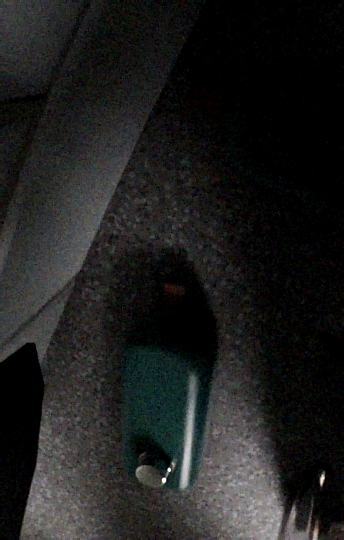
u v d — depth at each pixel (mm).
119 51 132
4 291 152
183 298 225
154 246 232
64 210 168
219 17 188
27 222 141
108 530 325
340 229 206
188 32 184
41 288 191
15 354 81
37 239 157
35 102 108
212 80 198
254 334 234
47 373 279
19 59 87
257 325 232
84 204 187
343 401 73
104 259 242
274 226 214
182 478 244
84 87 125
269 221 213
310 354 230
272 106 169
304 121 168
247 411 251
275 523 278
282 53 186
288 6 178
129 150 205
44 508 336
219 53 193
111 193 217
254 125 173
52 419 293
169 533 307
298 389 239
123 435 247
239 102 174
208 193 217
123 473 294
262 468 263
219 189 215
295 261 216
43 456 310
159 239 230
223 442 263
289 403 243
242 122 174
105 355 262
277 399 244
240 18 186
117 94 152
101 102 143
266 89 169
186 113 207
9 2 71
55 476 315
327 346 82
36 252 163
